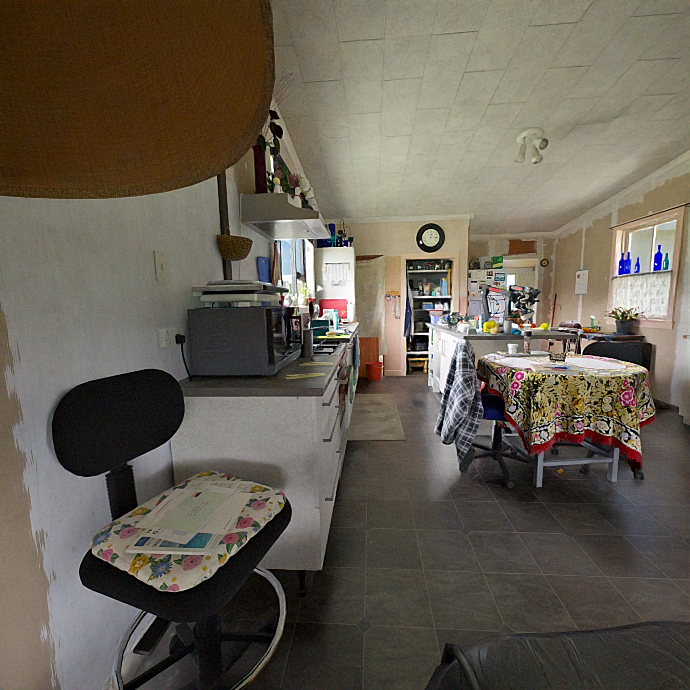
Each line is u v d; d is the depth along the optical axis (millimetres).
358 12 1913
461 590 1369
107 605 989
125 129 260
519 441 2807
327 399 1528
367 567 1499
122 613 1048
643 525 1738
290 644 1166
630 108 2774
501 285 5497
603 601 1306
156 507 891
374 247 5241
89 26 236
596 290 4910
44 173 275
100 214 981
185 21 200
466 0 1851
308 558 1297
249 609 1304
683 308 3546
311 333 1881
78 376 901
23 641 752
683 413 3080
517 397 2010
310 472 1250
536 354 2598
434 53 2218
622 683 242
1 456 712
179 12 200
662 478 2186
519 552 1569
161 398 1012
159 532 794
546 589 1366
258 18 127
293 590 1386
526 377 1965
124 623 1056
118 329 1045
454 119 2884
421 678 1052
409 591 1370
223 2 162
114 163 273
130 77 243
